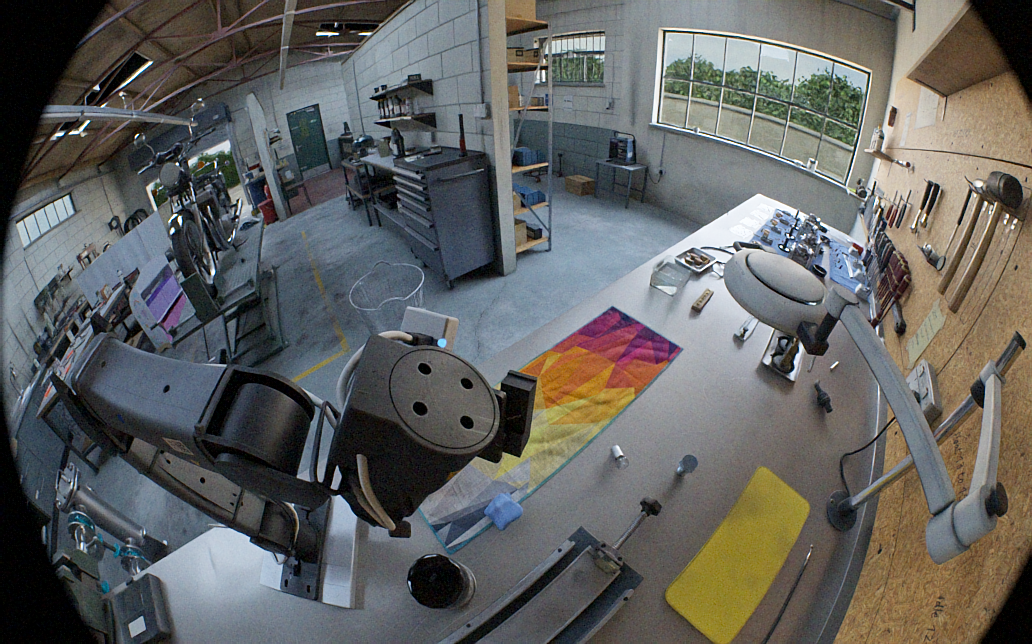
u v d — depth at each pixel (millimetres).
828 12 1095
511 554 400
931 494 90
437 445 120
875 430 475
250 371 144
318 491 131
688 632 287
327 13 3205
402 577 360
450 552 397
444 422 131
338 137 6966
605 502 460
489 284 2522
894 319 560
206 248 1330
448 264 2245
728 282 404
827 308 266
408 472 128
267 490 128
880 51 944
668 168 3499
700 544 389
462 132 1833
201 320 1284
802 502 402
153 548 606
